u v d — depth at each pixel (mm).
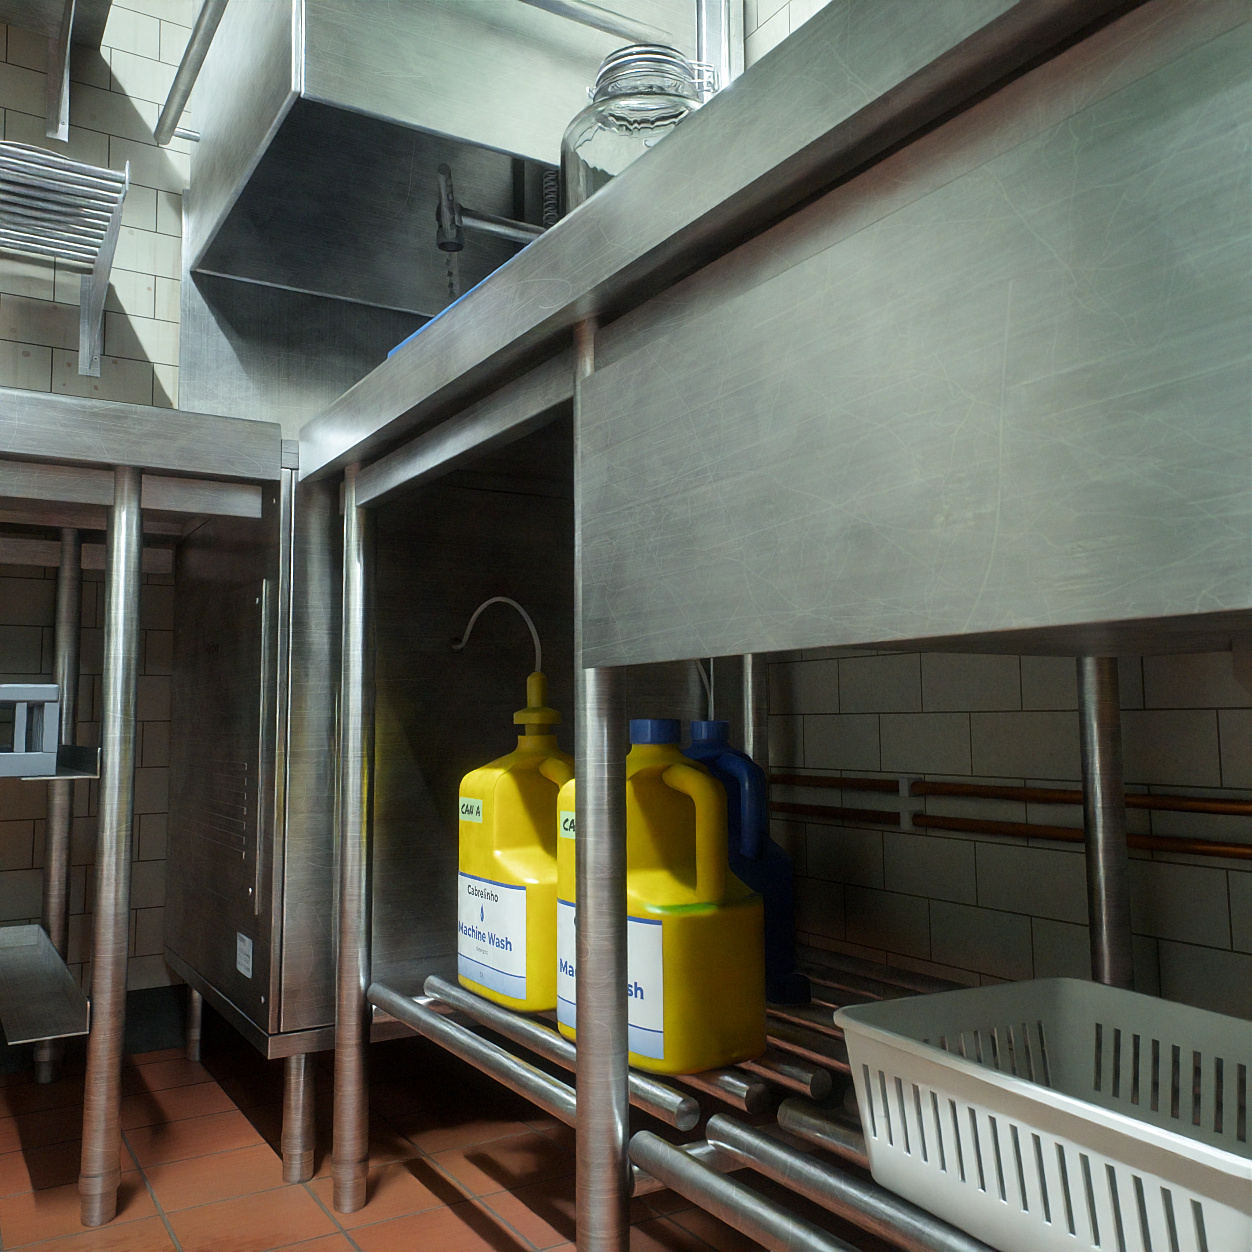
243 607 1464
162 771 1907
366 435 1148
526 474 1498
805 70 579
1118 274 452
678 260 739
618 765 820
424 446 1128
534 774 1202
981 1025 781
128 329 1937
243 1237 1187
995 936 1323
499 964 1147
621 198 731
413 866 1390
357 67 1449
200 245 1860
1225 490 411
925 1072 655
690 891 969
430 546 1437
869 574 563
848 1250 622
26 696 1249
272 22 1493
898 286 555
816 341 605
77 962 1820
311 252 2052
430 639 1427
